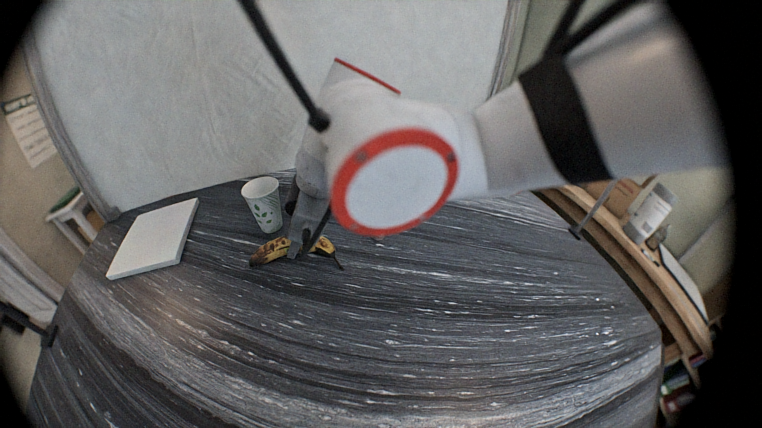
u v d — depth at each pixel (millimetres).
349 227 124
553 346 220
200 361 205
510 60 1027
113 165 347
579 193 608
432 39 471
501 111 88
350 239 413
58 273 487
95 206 344
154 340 205
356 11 366
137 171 403
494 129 96
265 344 245
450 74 574
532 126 71
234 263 348
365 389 209
